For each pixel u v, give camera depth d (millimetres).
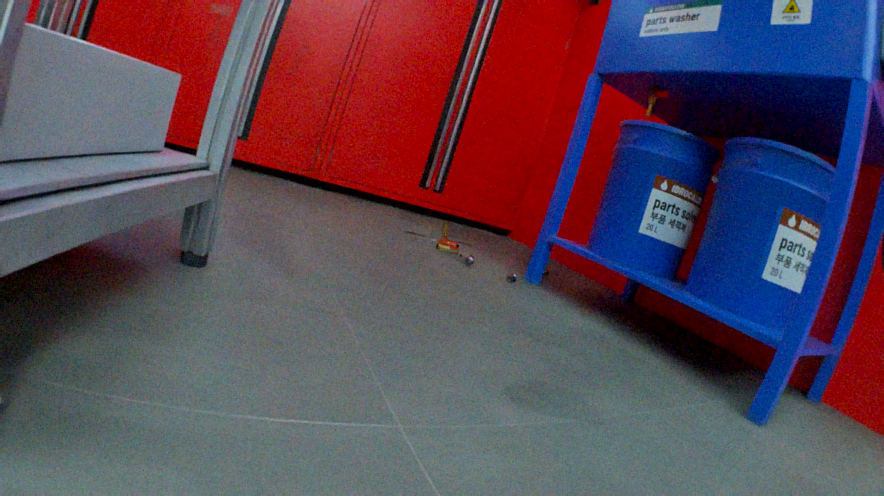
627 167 1046
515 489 322
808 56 588
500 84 1951
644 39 975
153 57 1339
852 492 382
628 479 369
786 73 631
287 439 300
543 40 1978
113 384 270
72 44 248
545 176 2052
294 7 1507
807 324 545
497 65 1919
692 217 1006
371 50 1676
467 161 1989
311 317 537
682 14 870
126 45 1279
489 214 2113
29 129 230
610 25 1094
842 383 772
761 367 992
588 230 1735
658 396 614
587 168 1806
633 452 425
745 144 785
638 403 568
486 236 1961
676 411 570
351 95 1697
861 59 492
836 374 793
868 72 485
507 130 2030
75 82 269
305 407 350
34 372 232
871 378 705
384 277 822
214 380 335
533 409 475
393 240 1201
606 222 1083
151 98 409
